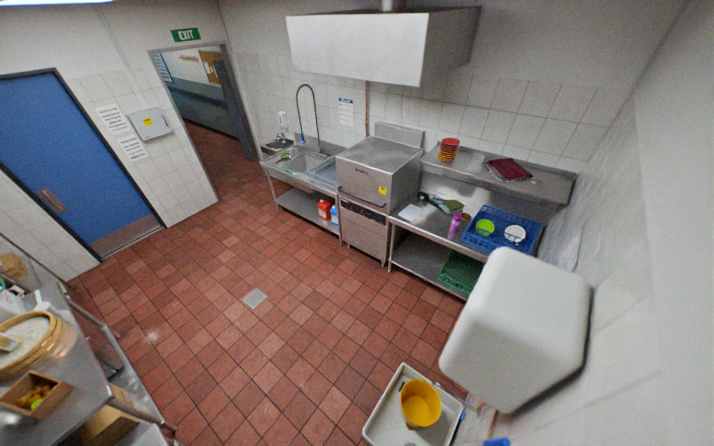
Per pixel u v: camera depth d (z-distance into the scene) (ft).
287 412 6.837
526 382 2.524
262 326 8.692
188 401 7.116
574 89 5.717
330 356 7.873
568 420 2.025
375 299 9.310
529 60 5.906
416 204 8.753
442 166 7.276
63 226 9.735
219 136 21.592
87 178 10.036
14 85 7.905
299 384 7.329
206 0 10.508
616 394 1.661
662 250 1.900
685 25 3.911
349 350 7.990
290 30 6.111
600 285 2.579
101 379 4.956
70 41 8.187
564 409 2.153
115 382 6.821
